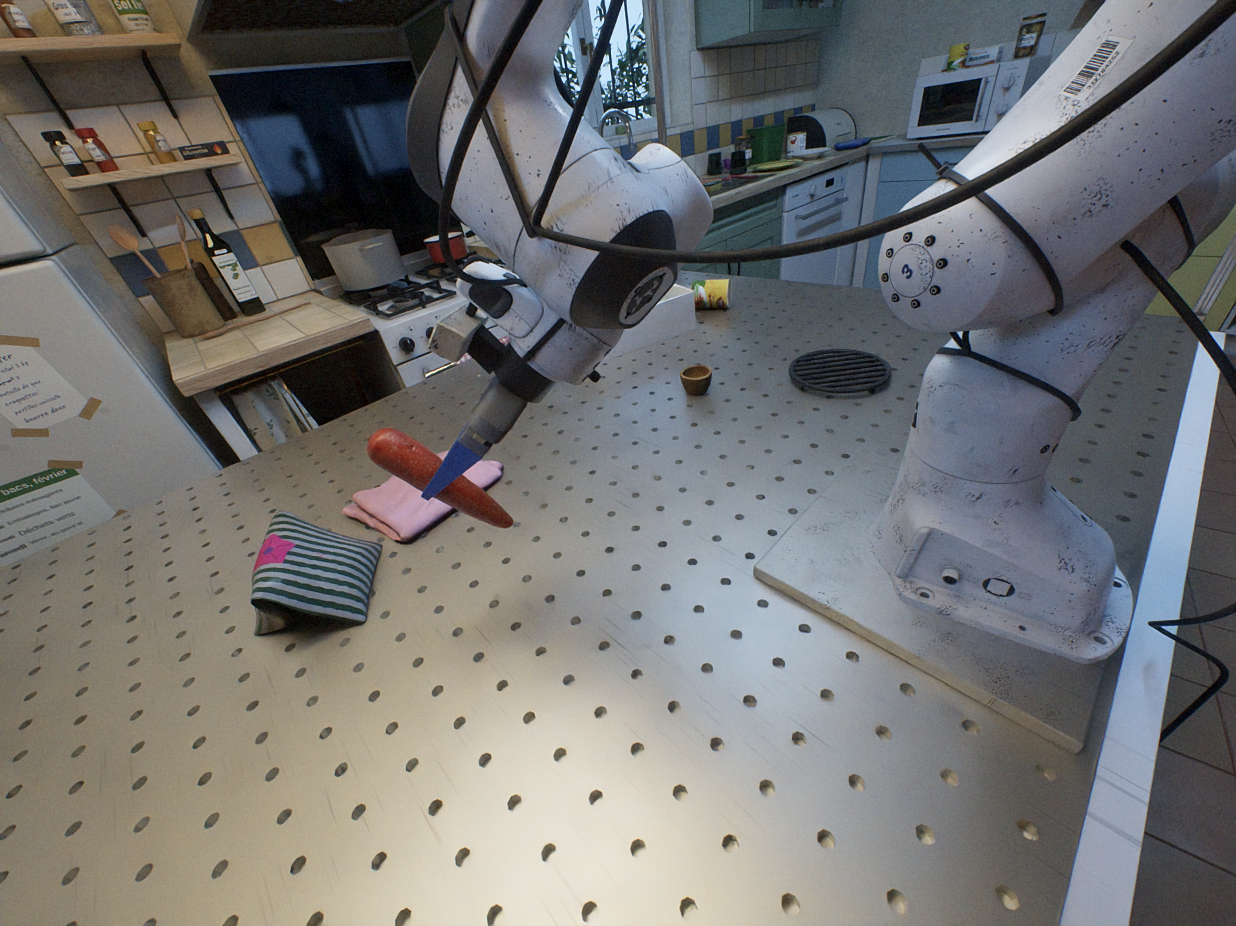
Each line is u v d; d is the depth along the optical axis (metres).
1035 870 0.328
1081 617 0.415
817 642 0.486
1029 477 0.408
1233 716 1.002
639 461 0.790
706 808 0.385
